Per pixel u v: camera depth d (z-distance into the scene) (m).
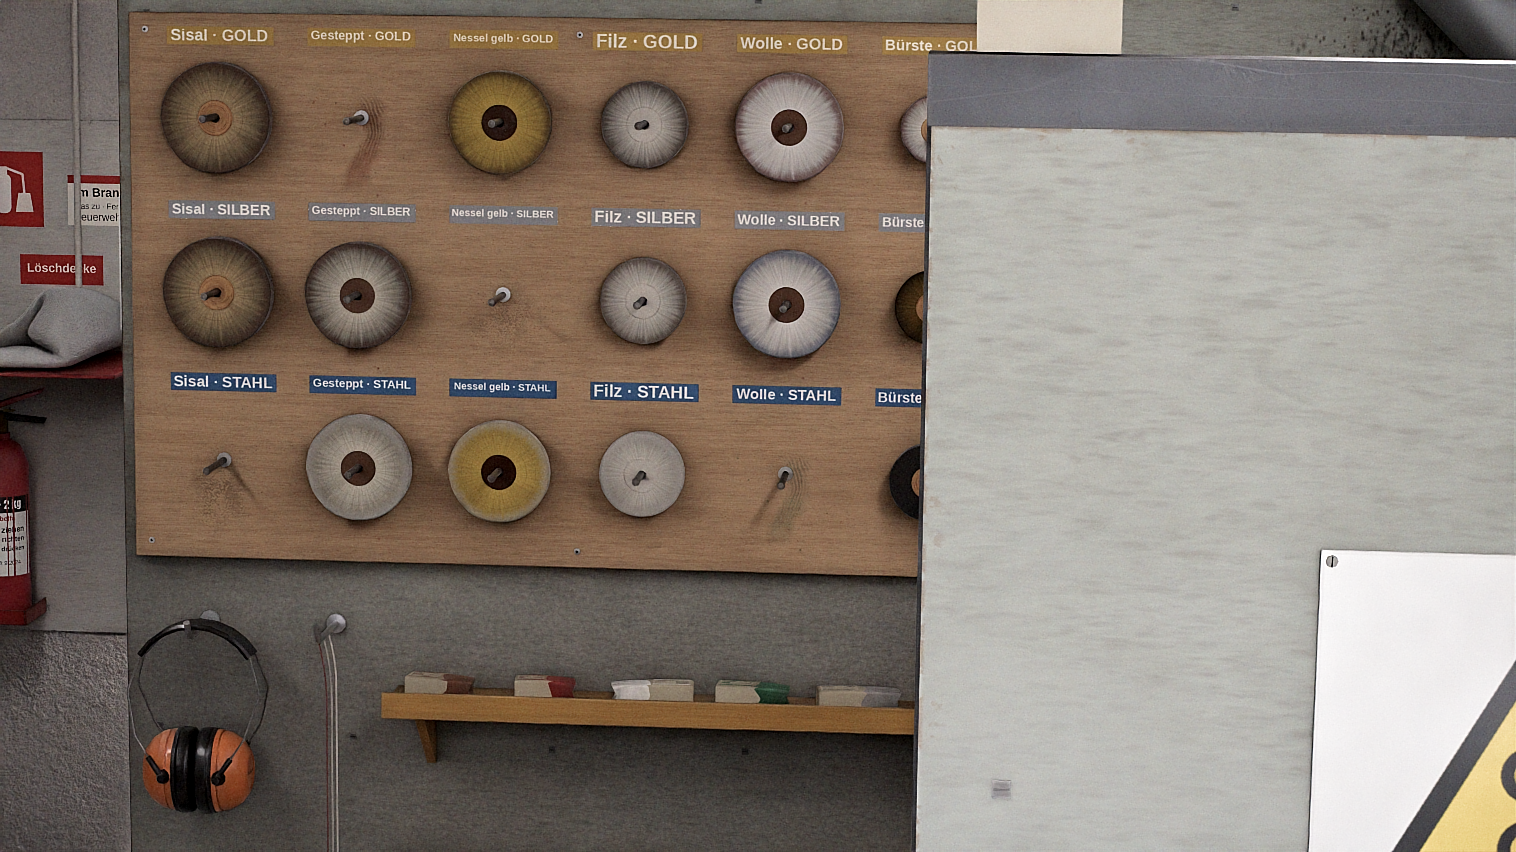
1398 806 1.325
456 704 3.657
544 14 3.643
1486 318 1.295
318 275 3.653
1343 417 1.305
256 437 3.718
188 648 3.785
